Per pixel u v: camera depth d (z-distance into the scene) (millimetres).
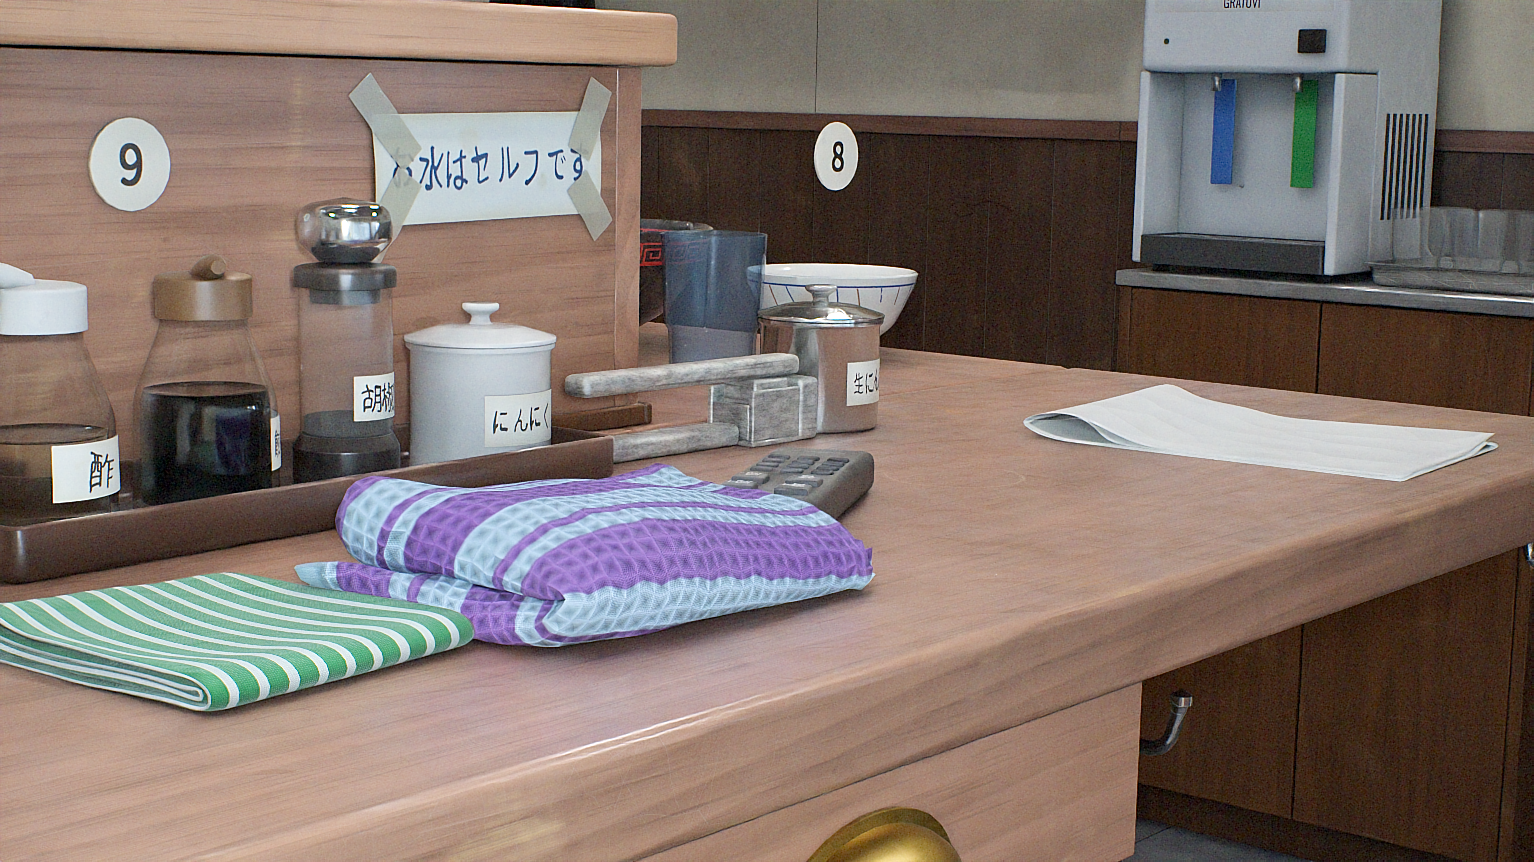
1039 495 1075
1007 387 1479
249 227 1062
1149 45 3041
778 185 3882
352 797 596
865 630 795
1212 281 2998
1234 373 2998
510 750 641
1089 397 1437
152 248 1023
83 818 574
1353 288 2870
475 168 1162
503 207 1182
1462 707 2838
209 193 1043
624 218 1257
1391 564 1049
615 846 656
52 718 664
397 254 1134
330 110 1091
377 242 999
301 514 939
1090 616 847
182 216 1033
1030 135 3534
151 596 776
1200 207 3128
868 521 1000
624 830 658
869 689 743
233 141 1050
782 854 734
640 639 775
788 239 3880
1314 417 1365
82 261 996
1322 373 2915
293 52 1056
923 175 3682
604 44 1208
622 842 658
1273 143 3047
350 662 709
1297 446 1231
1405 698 2887
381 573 783
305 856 567
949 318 3678
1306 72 2907
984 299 3630
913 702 763
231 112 1047
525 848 627
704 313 4022
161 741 643
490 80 1169
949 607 833
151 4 991
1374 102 2938
